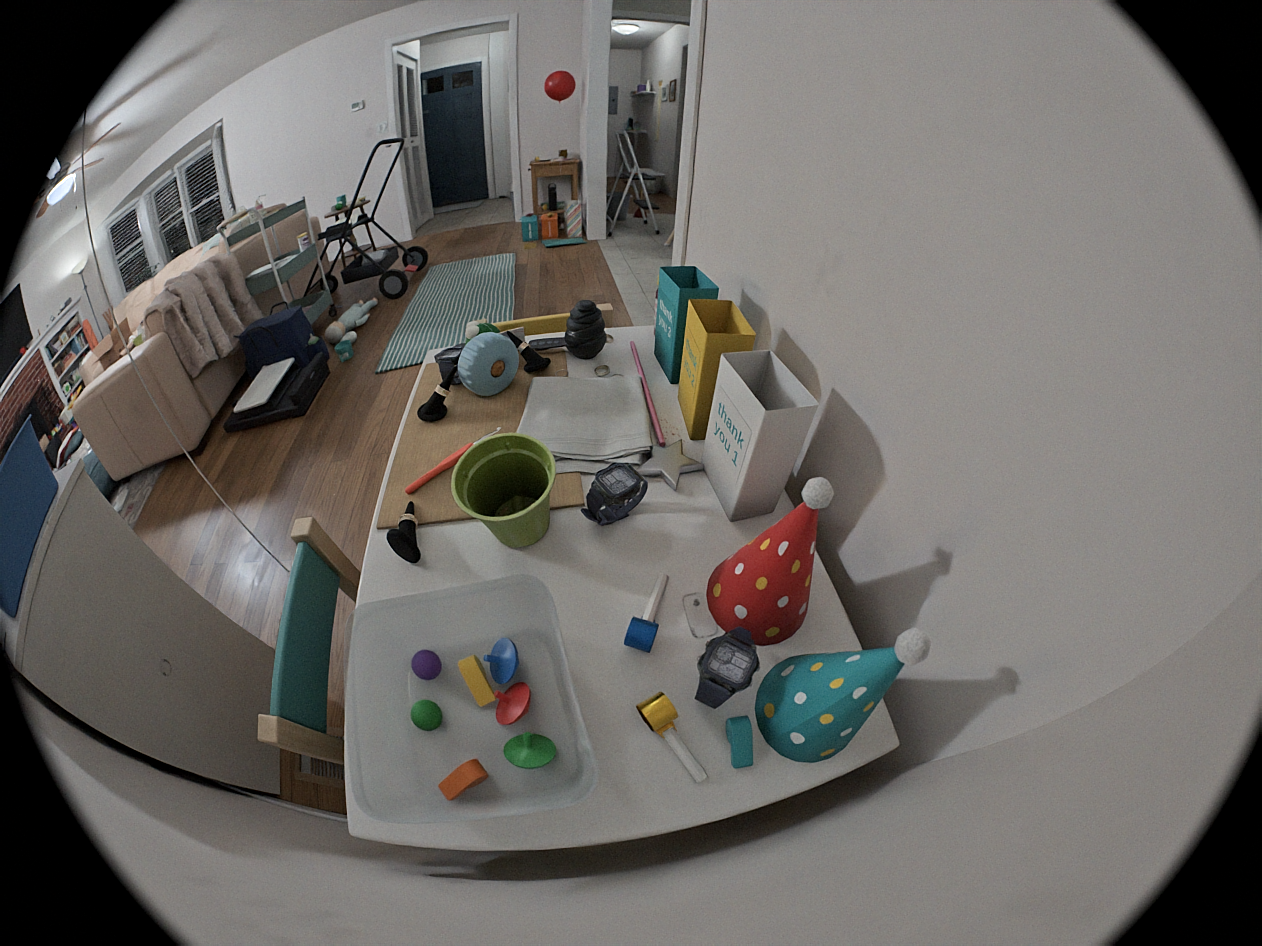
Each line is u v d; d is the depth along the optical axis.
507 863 0.263
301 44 1.133
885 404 0.320
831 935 0.061
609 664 0.317
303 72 1.393
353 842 0.261
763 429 0.329
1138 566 0.101
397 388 1.396
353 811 0.194
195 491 0.965
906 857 0.097
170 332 0.819
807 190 0.352
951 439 0.251
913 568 0.302
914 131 0.193
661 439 0.493
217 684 0.411
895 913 0.058
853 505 0.385
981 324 0.203
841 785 0.341
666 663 0.320
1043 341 0.158
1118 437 0.115
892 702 0.320
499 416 0.519
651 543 0.403
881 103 0.208
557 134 2.729
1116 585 0.115
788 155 0.362
